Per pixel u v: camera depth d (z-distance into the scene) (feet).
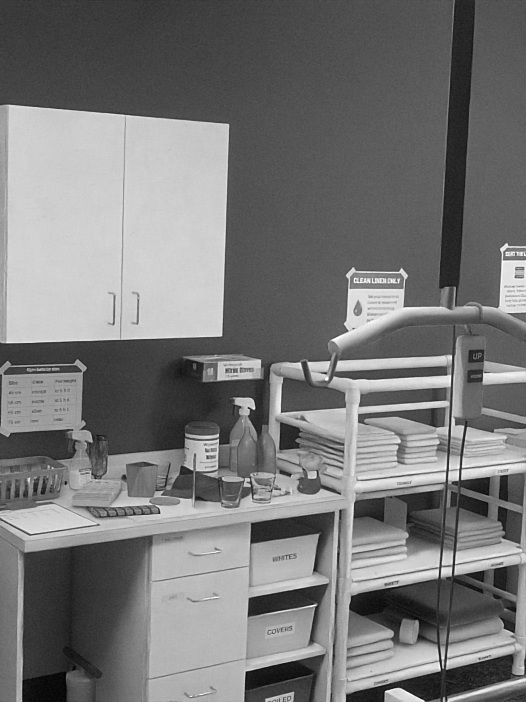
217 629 12.193
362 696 14.895
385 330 6.262
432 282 15.836
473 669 15.934
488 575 16.517
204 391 13.999
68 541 11.008
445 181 6.438
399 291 15.520
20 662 11.041
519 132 16.415
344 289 15.004
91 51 12.670
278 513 12.356
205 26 13.417
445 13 15.400
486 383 14.086
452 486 15.953
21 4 12.171
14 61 12.202
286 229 14.386
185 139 12.249
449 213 6.482
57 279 11.628
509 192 16.445
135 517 11.659
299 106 14.277
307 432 14.160
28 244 11.413
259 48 13.858
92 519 11.563
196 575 11.966
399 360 15.309
